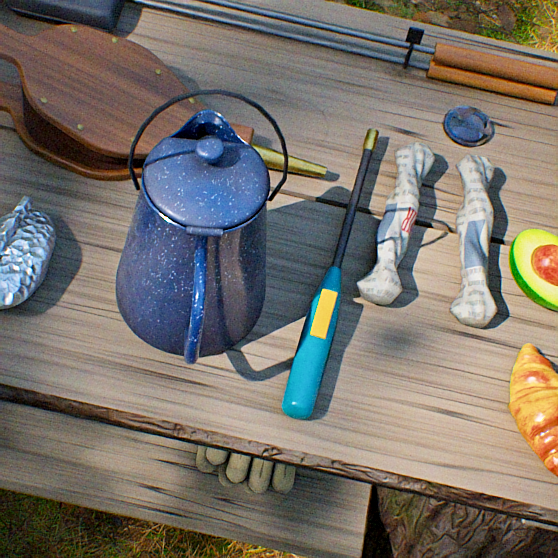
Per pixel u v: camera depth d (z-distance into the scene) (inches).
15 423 61.24
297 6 54.14
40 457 60.46
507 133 51.79
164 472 60.87
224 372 44.06
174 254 39.95
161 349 43.91
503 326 46.64
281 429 43.15
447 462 43.31
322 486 61.56
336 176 49.42
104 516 72.79
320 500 61.15
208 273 40.46
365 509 61.20
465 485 42.93
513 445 44.00
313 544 59.89
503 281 47.74
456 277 47.56
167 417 42.84
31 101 45.92
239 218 38.92
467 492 42.96
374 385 44.57
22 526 71.94
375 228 48.30
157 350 44.18
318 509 60.88
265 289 44.89
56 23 51.46
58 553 71.37
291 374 43.37
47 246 44.19
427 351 45.62
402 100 52.03
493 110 52.38
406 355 45.41
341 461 42.85
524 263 46.18
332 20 53.96
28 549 71.21
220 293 41.45
